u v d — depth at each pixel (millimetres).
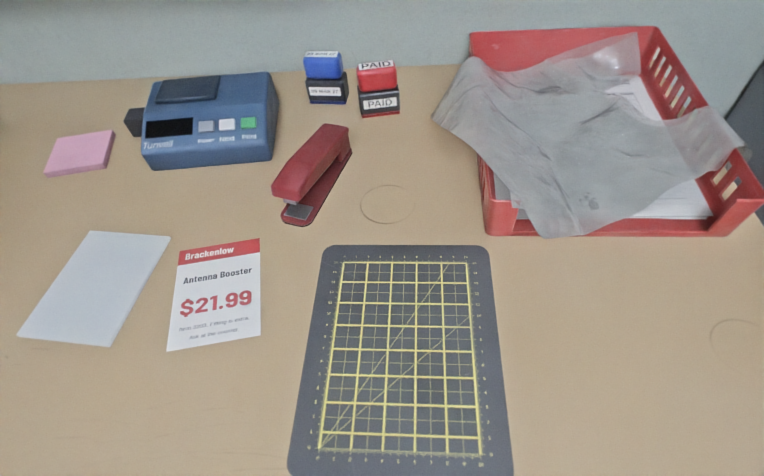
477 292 454
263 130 577
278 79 726
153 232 535
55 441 390
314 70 632
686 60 719
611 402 382
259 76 618
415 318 440
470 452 362
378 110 638
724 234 473
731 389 383
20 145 658
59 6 669
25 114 707
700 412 373
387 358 416
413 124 633
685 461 351
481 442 366
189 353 434
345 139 573
